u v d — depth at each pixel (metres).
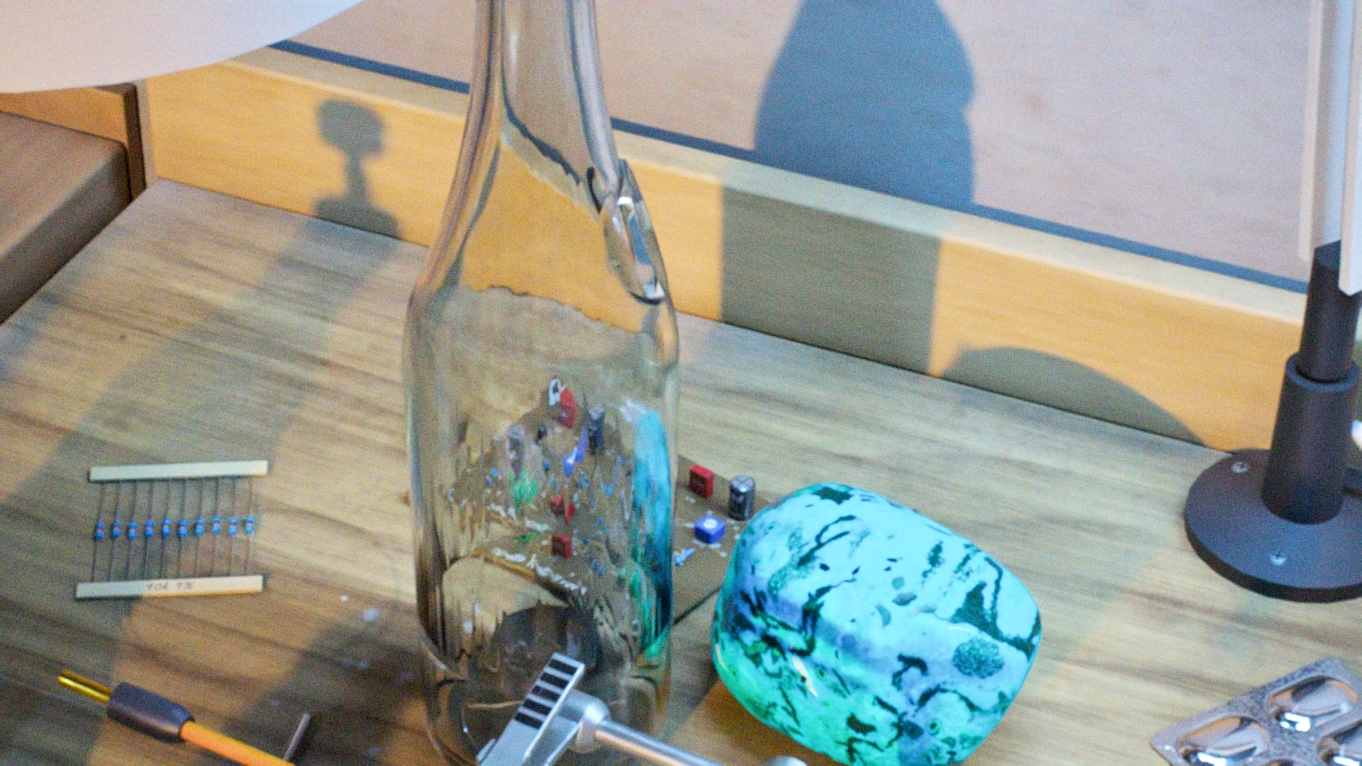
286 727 0.868
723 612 0.859
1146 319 0.960
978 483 0.962
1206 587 0.922
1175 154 0.957
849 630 0.817
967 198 0.998
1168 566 0.930
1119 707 0.879
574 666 0.732
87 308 1.034
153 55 0.554
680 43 1.011
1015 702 0.880
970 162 0.990
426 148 1.042
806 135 1.010
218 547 0.932
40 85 0.551
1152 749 0.865
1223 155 0.951
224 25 0.558
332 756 0.859
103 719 0.870
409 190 1.055
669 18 1.008
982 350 0.992
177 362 1.009
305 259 1.059
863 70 0.988
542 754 0.733
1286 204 0.951
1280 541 0.924
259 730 0.867
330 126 1.054
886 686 0.817
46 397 0.993
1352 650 0.900
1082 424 0.987
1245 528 0.930
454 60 1.053
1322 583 0.914
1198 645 0.901
